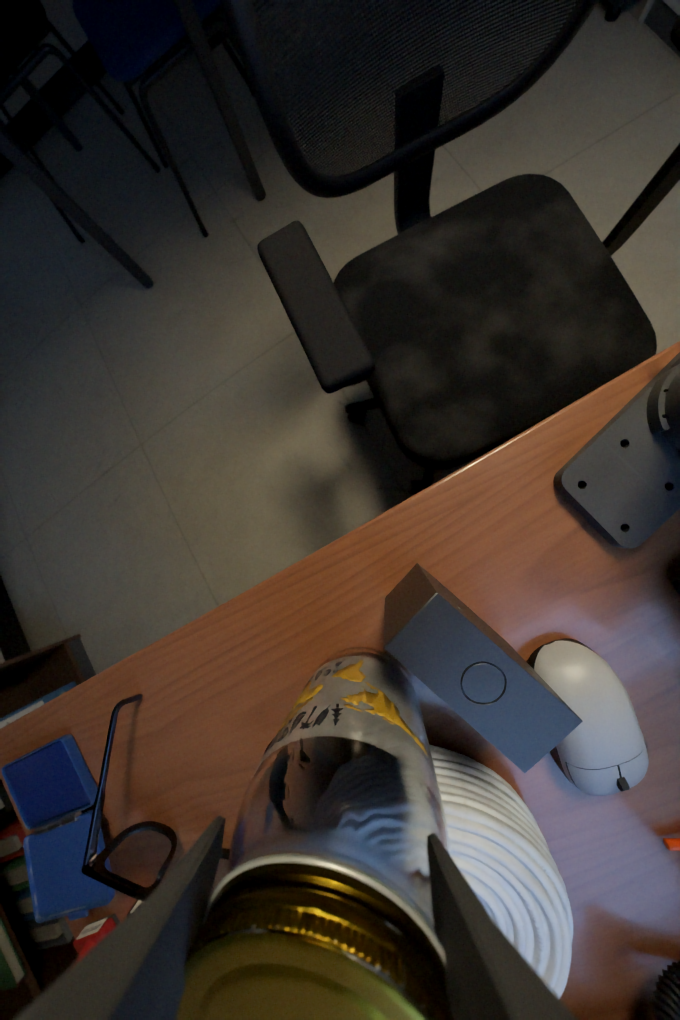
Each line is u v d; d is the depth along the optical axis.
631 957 0.178
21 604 1.262
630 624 0.183
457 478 0.204
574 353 0.432
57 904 0.240
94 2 0.657
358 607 0.216
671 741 0.177
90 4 0.660
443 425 0.472
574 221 0.434
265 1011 0.056
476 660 0.121
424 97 0.358
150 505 1.126
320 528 1.001
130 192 1.170
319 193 0.412
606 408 0.186
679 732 0.176
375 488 0.969
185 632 0.243
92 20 0.660
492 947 0.053
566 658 0.174
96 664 1.178
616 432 0.176
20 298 1.284
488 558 0.200
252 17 0.239
